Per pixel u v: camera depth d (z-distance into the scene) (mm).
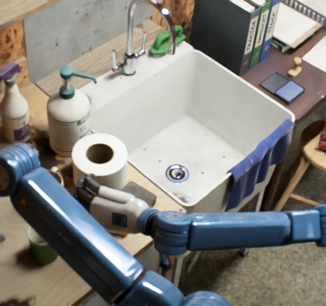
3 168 1031
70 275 1569
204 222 1393
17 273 1551
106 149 1776
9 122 1787
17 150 1066
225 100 2348
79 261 1034
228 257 2719
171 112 2443
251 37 2306
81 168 1690
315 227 1505
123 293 1023
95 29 2230
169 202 1777
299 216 1499
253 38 2323
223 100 2355
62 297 1521
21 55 2007
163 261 1460
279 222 1474
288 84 2392
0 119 1923
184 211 1760
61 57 2166
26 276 1549
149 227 1463
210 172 2333
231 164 2372
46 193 1041
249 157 1980
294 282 2662
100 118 2102
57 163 1828
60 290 1534
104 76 2178
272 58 2515
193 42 2492
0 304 1481
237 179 1946
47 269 1573
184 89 2434
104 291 1034
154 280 1046
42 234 1046
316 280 2680
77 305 1538
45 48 2075
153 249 1820
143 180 1822
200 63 2352
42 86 2115
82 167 1693
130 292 1018
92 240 1033
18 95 1764
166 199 1783
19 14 1600
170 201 1780
